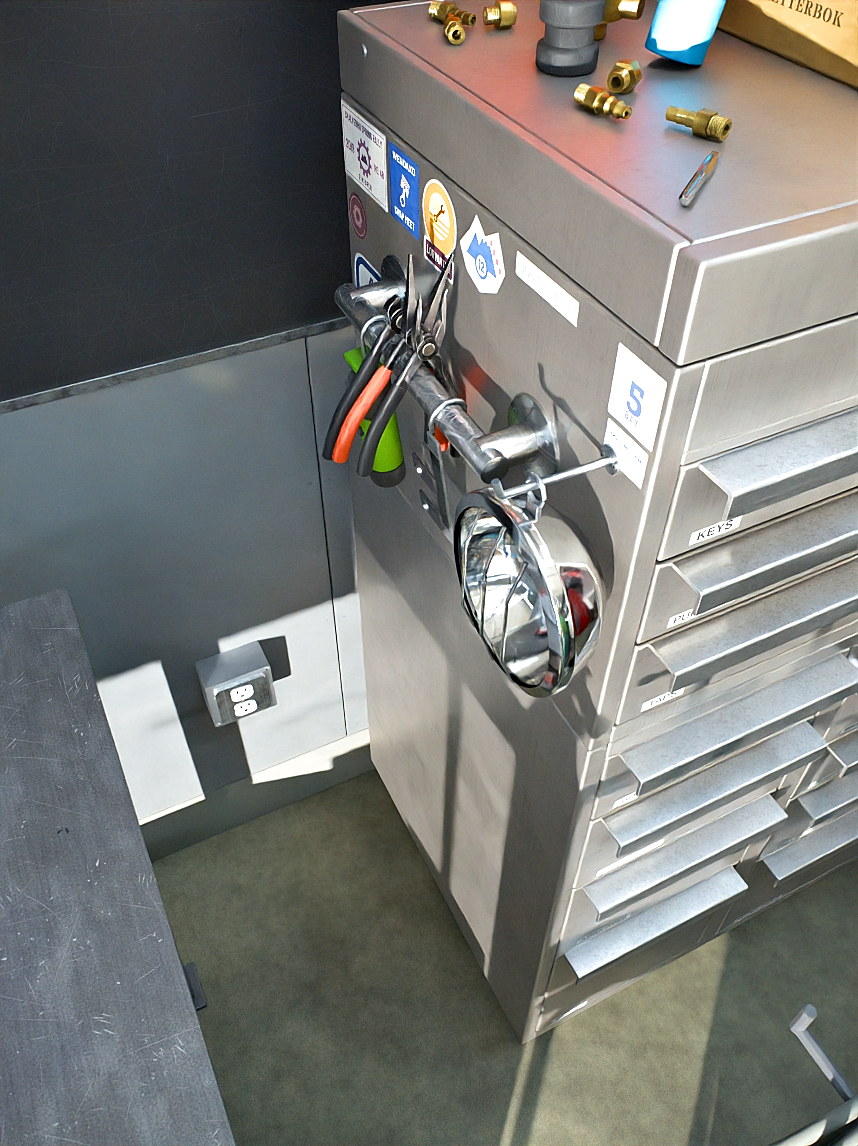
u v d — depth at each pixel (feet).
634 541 2.046
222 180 3.134
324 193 3.329
